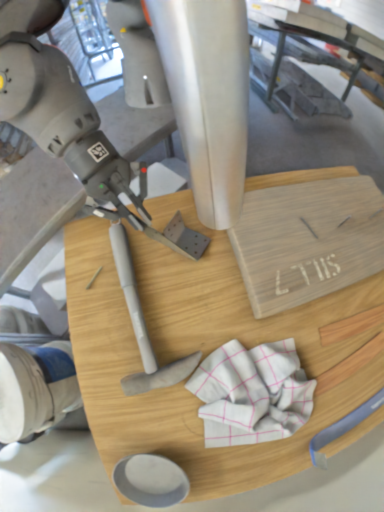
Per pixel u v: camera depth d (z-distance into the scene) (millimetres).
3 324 717
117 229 384
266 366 307
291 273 327
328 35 771
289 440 266
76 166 253
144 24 358
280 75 1723
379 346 296
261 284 325
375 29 896
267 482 237
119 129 585
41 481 364
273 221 360
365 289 343
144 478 245
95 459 589
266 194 379
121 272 357
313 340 323
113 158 280
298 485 279
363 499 118
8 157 715
